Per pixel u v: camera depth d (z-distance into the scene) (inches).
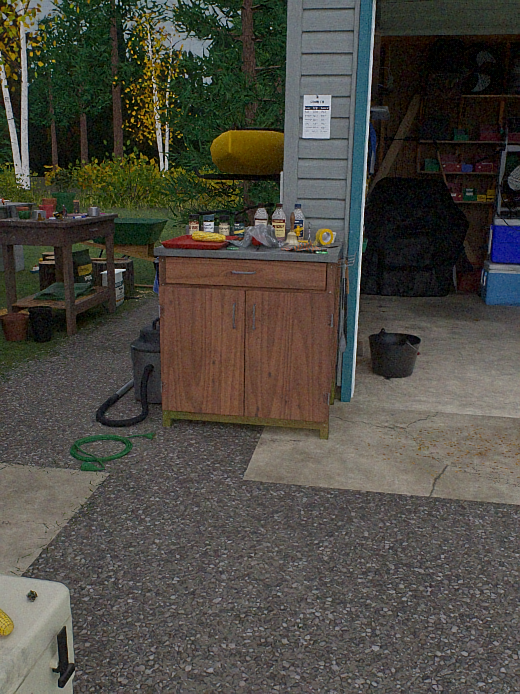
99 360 174.57
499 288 253.06
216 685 65.85
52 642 55.13
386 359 162.01
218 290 121.15
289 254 116.53
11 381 156.55
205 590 80.58
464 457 119.28
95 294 217.74
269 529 94.42
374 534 93.60
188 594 79.78
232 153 158.55
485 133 265.69
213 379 125.79
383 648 71.34
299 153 135.74
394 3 168.25
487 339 203.37
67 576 82.85
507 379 164.52
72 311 199.19
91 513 97.92
